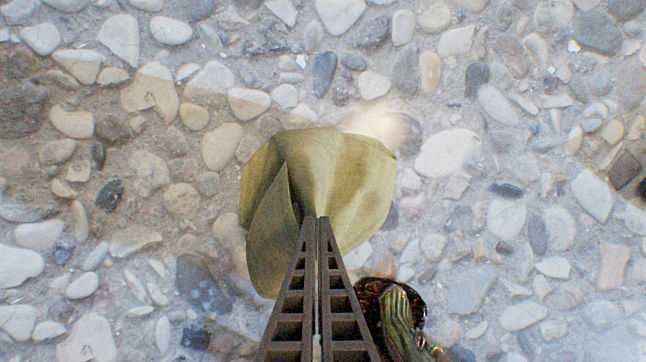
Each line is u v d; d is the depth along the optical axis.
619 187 0.382
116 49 0.337
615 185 0.381
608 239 0.379
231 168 0.345
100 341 0.330
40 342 0.326
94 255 0.331
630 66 0.386
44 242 0.328
